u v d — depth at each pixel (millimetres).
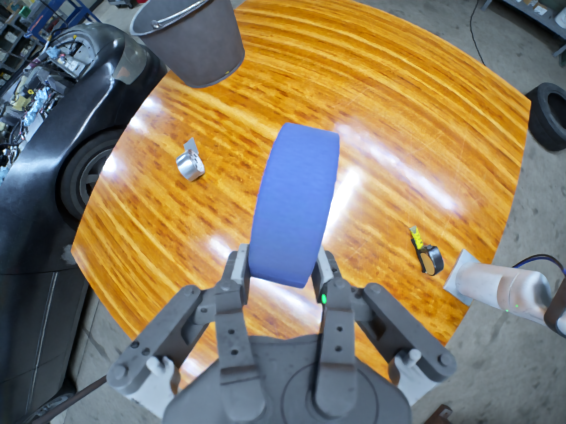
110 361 1238
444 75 466
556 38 1023
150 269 505
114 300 513
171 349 64
